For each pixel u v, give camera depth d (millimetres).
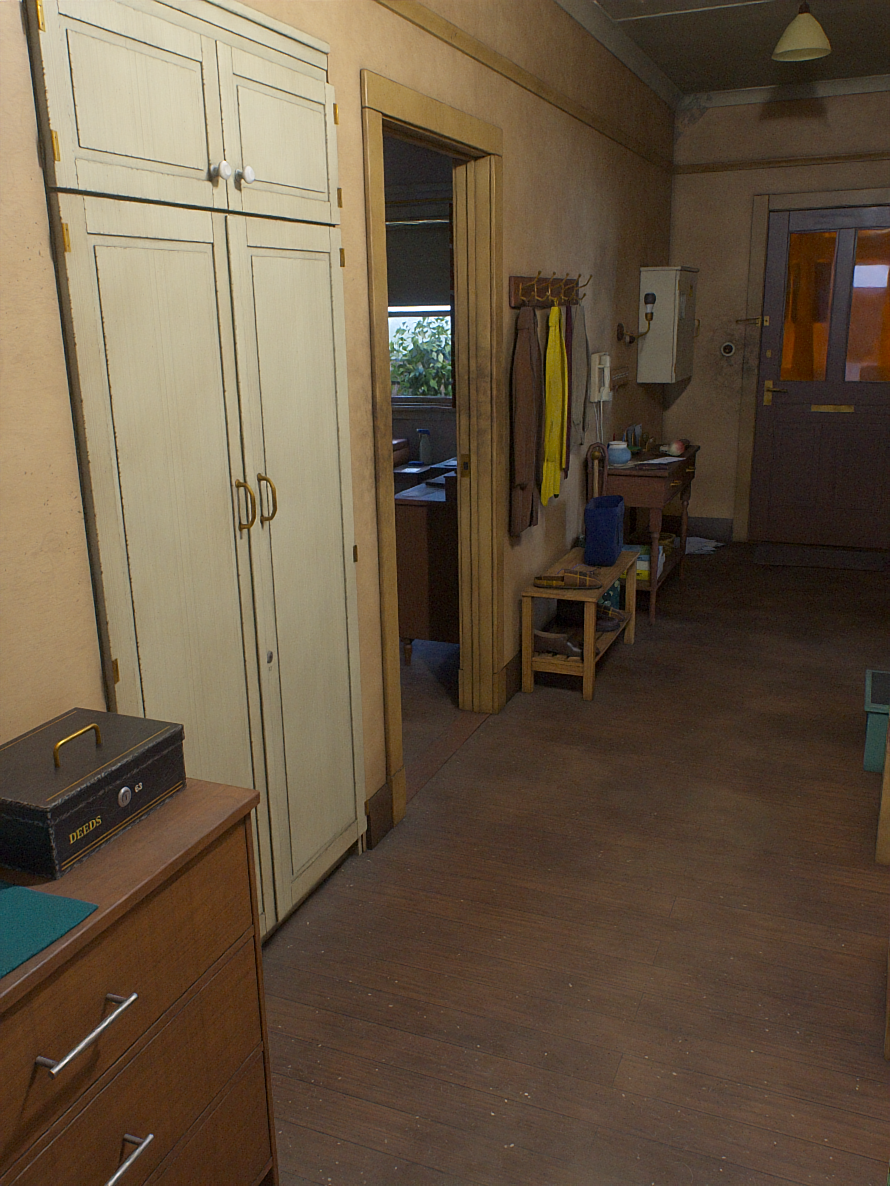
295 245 2352
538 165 3974
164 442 1978
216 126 2040
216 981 1623
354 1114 2051
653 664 4552
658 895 2782
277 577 2409
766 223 6251
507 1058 2194
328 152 2452
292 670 2513
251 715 2353
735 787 3388
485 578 3896
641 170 5607
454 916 2706
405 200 6984
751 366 6498
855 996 2366
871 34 4886
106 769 1494
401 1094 2100
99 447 1809
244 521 2256
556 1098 2081
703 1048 2211
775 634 4923
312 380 2480
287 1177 1907
